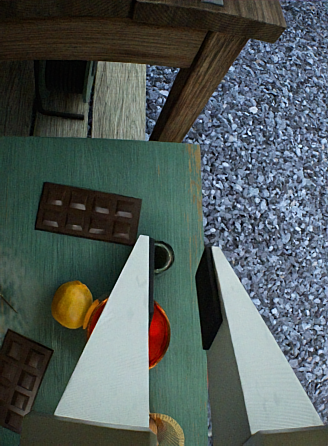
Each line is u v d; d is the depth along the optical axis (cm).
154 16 35.2
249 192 123.7
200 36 43.0
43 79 74.1
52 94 91.1
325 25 151.1
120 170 49.8
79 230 46.6
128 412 6.7
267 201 124.2
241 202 121.6
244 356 8.6
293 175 128.7
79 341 44.5
